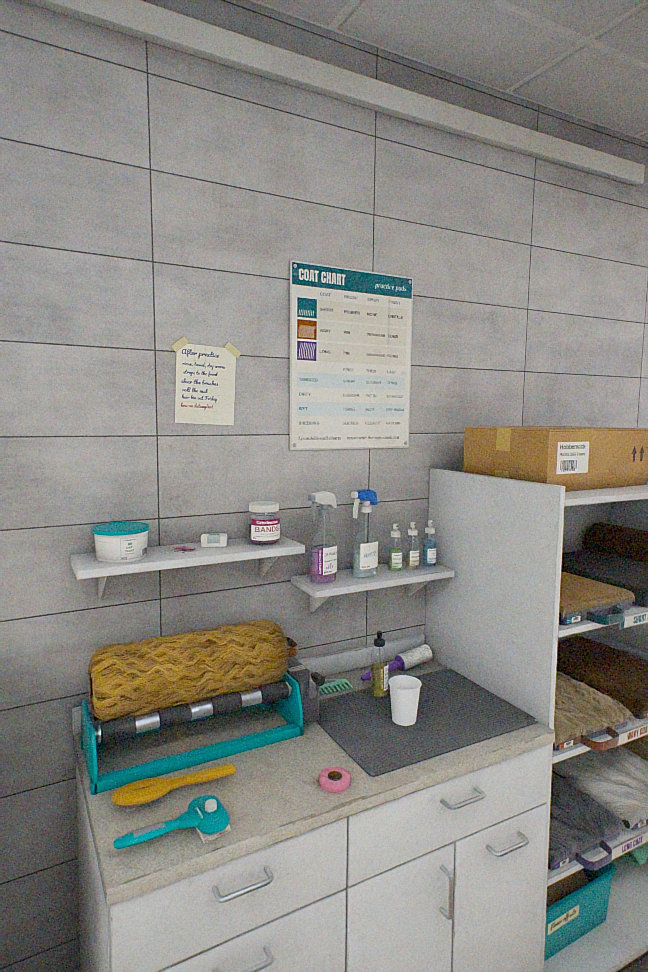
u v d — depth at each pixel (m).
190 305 1.432
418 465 1.806
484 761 1.323
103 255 1.330
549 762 1.474
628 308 2.189
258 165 1.478
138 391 1.394
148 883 0.978
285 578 1.628
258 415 1.543
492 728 1.427
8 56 1.214
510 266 1.900
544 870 1.503
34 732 1.362
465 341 1.844
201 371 1.457
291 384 1.572
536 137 1.855
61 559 1.351
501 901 1.409
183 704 1.297
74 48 1.267
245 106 1.449
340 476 1.679
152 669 1.240
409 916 1.275
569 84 1.763
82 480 1.355
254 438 1.544
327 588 1.523
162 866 0.995
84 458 1.353
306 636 1.678
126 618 1.434
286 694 1.394
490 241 1.851
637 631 2.174
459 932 1.352
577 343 2.082
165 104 1.362
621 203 2.114
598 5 1.431
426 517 1.841
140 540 1.307
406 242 1.706
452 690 1.618
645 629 2.147
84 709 1.273
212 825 1.049
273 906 1.110
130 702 1.221
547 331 2.007
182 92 1.377
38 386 1.295
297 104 1.511
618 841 1.652
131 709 1.240
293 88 1.502
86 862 1.258
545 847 1.497
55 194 1.275
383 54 1.612
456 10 1.447
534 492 1.465
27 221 1.255
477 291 1.847
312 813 1.125
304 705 1.402
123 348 1.369
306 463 1.623
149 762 1.241
